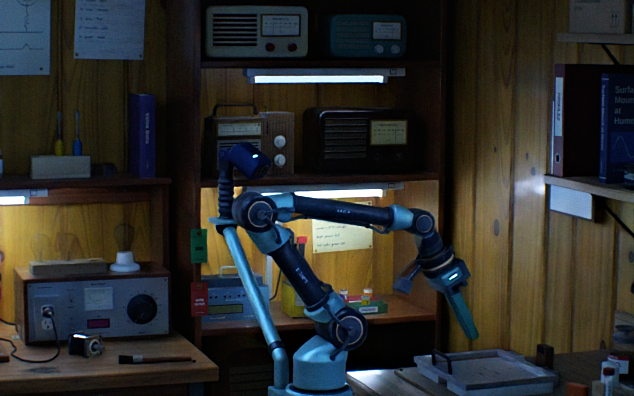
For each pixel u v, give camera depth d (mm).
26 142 3969
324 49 4041
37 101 3966
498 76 3766
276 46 3902
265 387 3992
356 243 4357
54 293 3703
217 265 4213
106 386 3417
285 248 2291
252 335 4283
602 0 2897
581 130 3026
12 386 3334
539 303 3588
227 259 4221
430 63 3984
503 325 3788
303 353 2336
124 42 4030
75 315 3730
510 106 3706
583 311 3372
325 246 4322
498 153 3784
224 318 3963
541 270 3573
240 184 3834
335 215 2325
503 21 3723
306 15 3925
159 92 4087
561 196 3386
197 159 3779
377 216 2350
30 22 3927
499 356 2969
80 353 3590
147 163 3912
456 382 2728
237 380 3957
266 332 2494
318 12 4187
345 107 4125
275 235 2271
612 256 3235
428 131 4090
